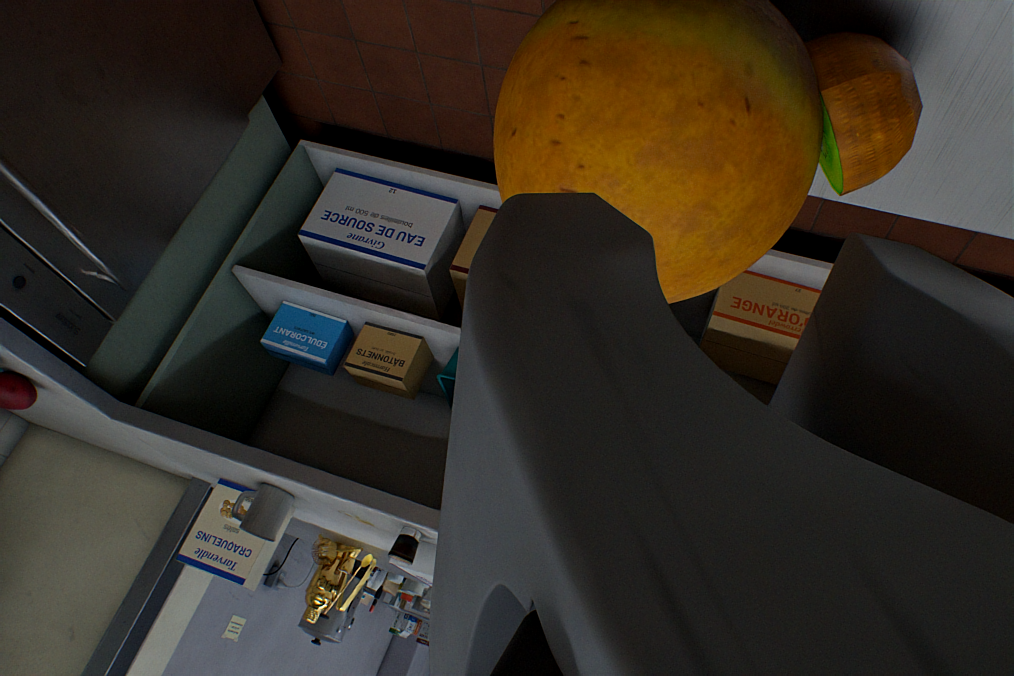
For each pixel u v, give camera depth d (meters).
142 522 2.003
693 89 0.226
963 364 0.104
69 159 1.330
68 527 2.014
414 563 1.539
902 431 0.115
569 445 0.071
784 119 0.237
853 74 0.253
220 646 3.530
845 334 0.130
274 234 1.923
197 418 1.830
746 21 0.233
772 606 0.060
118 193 1.452
